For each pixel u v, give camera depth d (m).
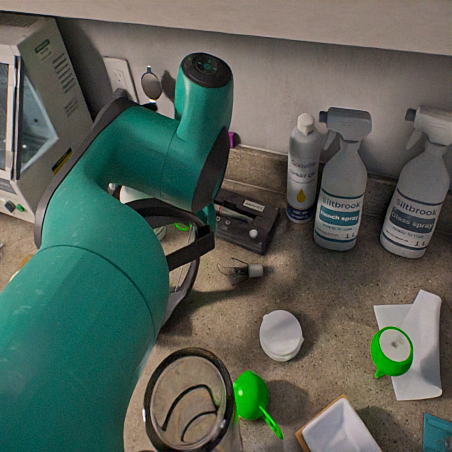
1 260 0.854
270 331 0.663
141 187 0.476
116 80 0.898
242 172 0.908
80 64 0.925
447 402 0.584
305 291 0.728
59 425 0.183
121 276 0.245
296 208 0.804
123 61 0.854
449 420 0.569
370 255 0.765
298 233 0.818
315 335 0.672
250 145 0.870
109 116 0.451
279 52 0.697
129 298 0.243
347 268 0.751
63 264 0.232
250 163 0.878
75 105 0.923
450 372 0.611
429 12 0.290
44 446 0.178
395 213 0.703
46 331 0.198
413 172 0.640
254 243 0.774
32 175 0.841
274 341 0.651
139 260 0.265
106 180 0.424
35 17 0.835
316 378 0.626
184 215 0.580
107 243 0.257
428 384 0.589
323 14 0.322
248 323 0.699
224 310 0.720
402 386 0.604
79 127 0.951
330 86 0.699
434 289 0.704
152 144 0.451
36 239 0.322
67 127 0.913
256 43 0.704
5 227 0.919
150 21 0.395
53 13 0.442
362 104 0.696
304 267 0.762
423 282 0.715
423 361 0.620
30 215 0.876
